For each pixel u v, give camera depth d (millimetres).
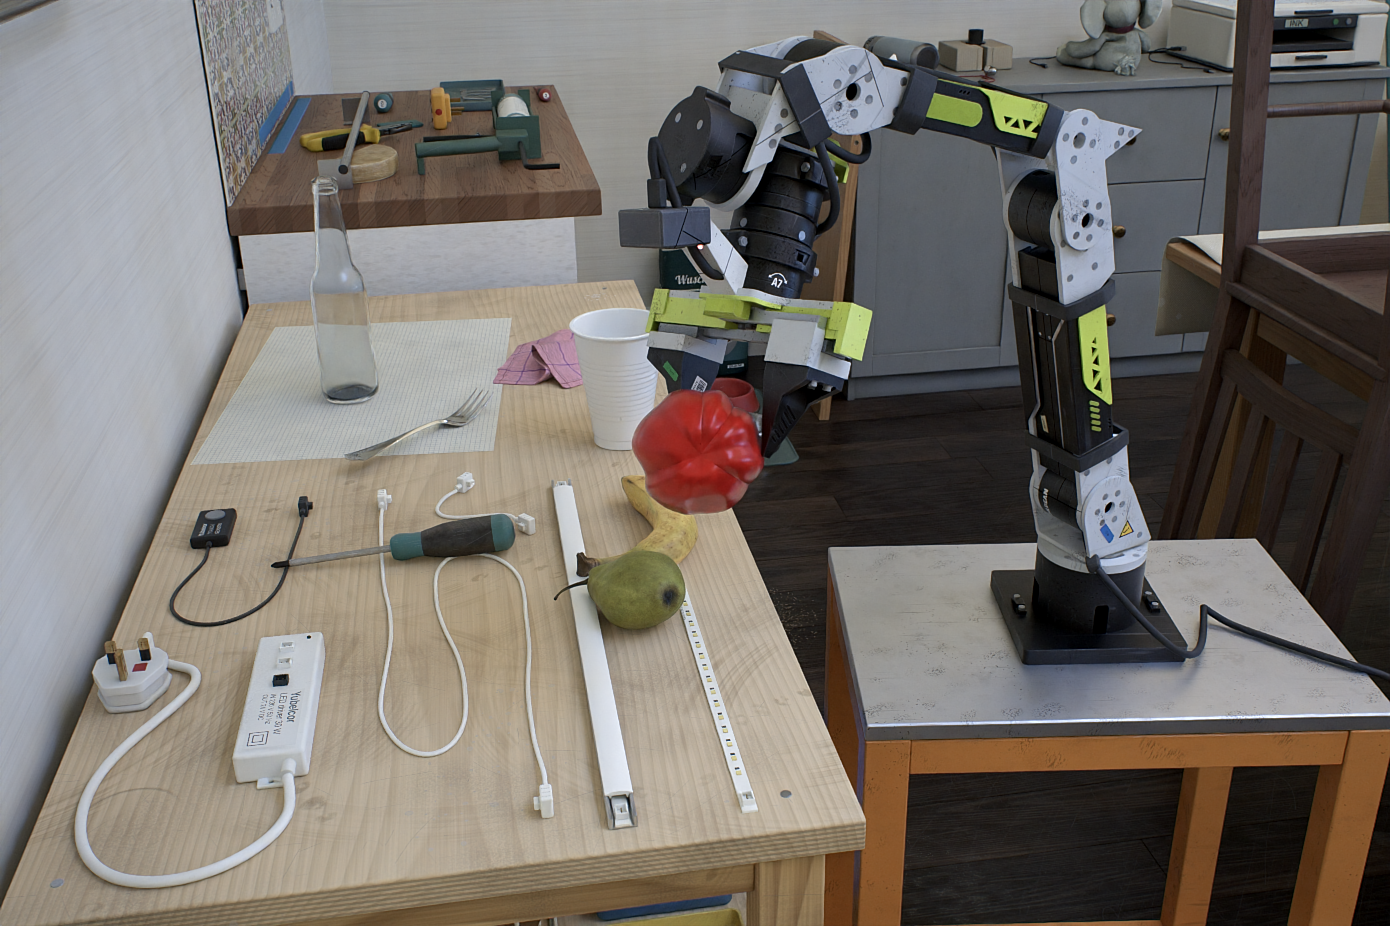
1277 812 2085
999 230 3486
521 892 834
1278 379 2184
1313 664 1183
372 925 854
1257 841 2026
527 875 829
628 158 3673
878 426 3460
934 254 3482
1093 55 3500
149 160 1420
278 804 878
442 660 1030
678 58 3590
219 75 1823
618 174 3686
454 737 937
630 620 1034
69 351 1093
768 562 2822
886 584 1319
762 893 883
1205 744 1127
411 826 857
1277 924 1872
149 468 1314
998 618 1259
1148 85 3378
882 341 3555
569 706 973
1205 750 1130
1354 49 3477
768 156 871
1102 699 1140
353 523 1238
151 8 1488
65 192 1118
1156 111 3422
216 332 1698
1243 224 1917
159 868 825
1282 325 1918
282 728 915
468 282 1919
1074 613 1202
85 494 1104
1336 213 3631
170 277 1471
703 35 3577
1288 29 3427
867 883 1178
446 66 3499
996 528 2946
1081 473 1136
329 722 959
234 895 803
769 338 880
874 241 3432
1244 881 1949
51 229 1073
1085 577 1184
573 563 1140
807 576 2766
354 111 2354
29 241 1018
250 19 2136
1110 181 3476
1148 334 3671
